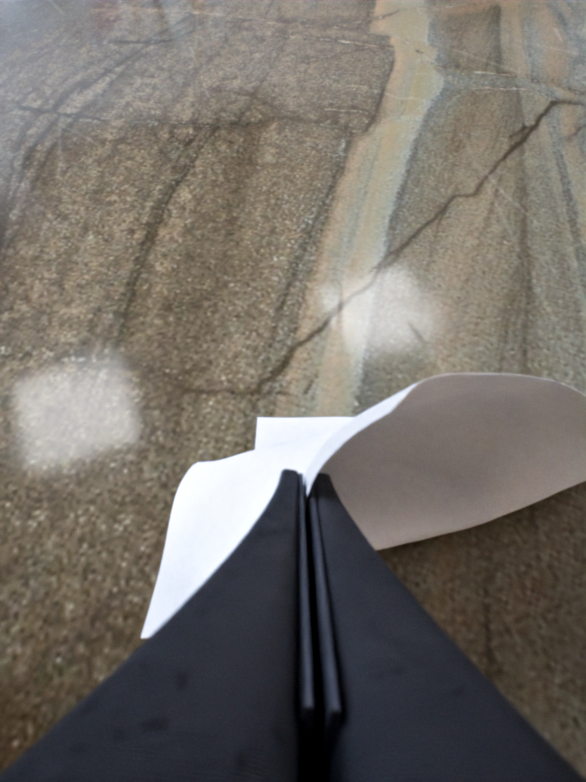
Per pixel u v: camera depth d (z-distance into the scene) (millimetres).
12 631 186
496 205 318
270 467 177
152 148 357
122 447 227
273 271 288
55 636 184
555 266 288
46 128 373
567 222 308
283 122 374
